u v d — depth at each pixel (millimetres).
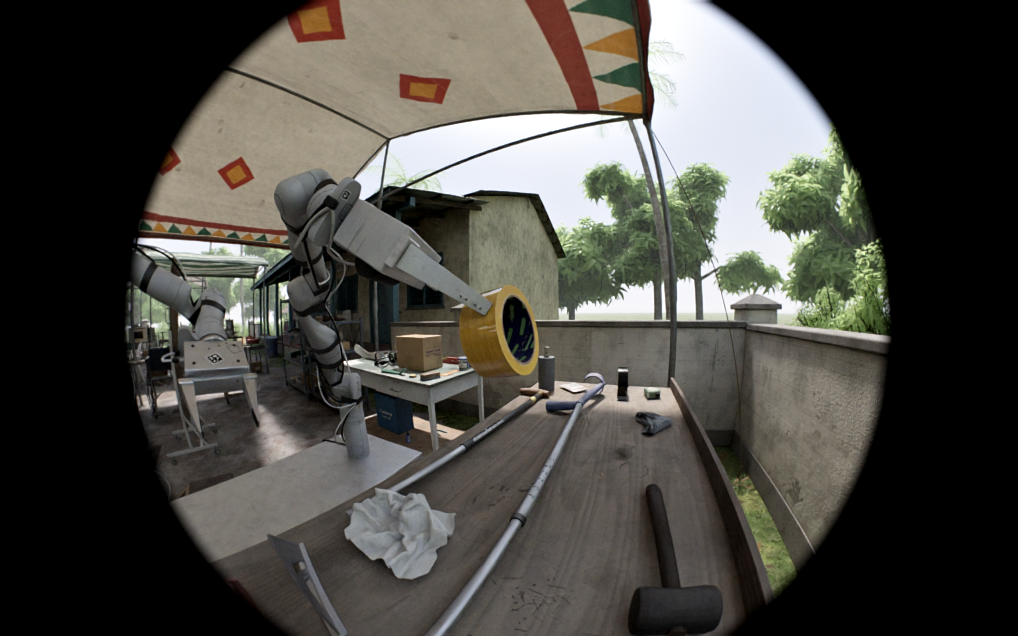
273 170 2017
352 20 646
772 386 1052
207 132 1001
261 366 4524
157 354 1361
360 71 1169
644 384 1902
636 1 455
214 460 1081
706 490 344
